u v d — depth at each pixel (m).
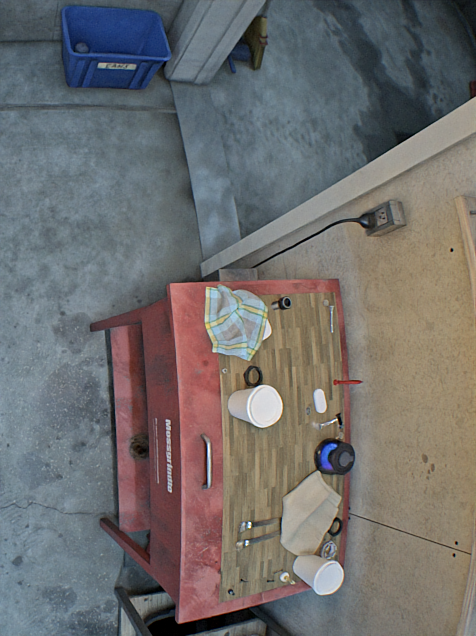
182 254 1.947
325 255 1.105
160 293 1.928
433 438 0.716
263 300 1.029
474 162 0.562
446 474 0.667
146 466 1.648
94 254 1.942
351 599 0.914
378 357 0.911
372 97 2.071
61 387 1.885
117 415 1.666
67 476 1.849
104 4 1.770
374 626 0.800
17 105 2.010
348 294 1.019
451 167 0.623
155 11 1.795
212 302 1.026
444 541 0.641
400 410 0.828
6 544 1.818
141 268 1.938
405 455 0.801
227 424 0.999
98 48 2.015
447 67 2.137
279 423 0.999
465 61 2.158
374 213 0.841
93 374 1.892
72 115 2.009
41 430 1.867
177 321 1.023
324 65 2.082
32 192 1.967
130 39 1.942
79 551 1.816
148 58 1.727
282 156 2.008
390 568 0.793
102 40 1.958
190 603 0.955
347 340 1.032
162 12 1.797
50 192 1.968
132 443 1.641
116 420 1.664
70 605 1.789
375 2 2.172
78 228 1.953
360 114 2.053
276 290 1.033
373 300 0.922
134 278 1.934
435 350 0.721
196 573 0.963
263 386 0.895
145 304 1.923
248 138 2.013
